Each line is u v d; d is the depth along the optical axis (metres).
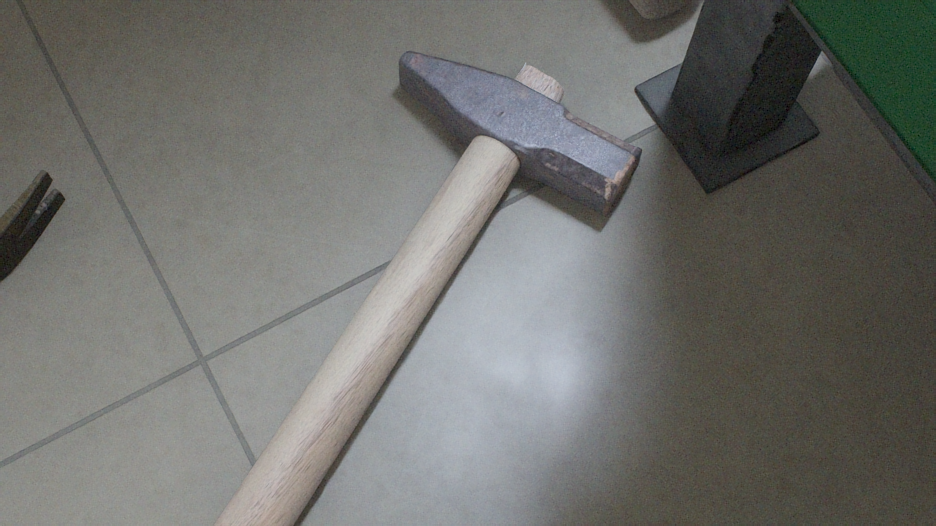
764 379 0.552
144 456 0.534
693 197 0.584
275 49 0.608
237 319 0.558
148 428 0.539
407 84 0.590
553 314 0.561
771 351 0.557
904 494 0.534
